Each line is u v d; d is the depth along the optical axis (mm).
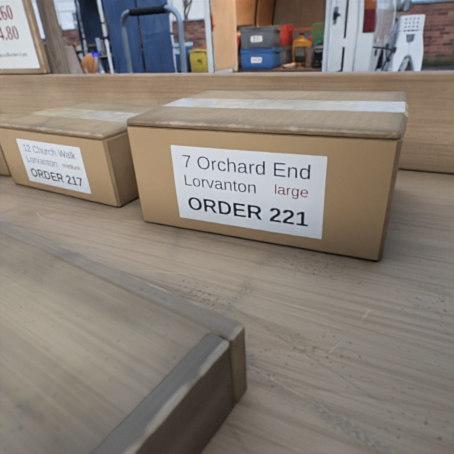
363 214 267
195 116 308
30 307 186
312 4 5465
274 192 287
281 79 462
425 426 167
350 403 179
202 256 303
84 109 486
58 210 400
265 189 289
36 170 440
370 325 224
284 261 290
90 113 456
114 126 385
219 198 311
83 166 391
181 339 161
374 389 185
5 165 500
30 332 170
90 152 376
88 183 401
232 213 313
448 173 429
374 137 240
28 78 652
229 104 347
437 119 408
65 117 444
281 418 174
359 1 3593
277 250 305
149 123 306
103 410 132
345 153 252
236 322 167
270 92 398
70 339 165
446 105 399
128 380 143
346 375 193
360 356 204
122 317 176
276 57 4408
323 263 285
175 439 139
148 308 181
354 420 171
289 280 268
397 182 417
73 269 215
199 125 287
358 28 3679
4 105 712
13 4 600
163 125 301
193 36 10680
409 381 188
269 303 247
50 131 393
